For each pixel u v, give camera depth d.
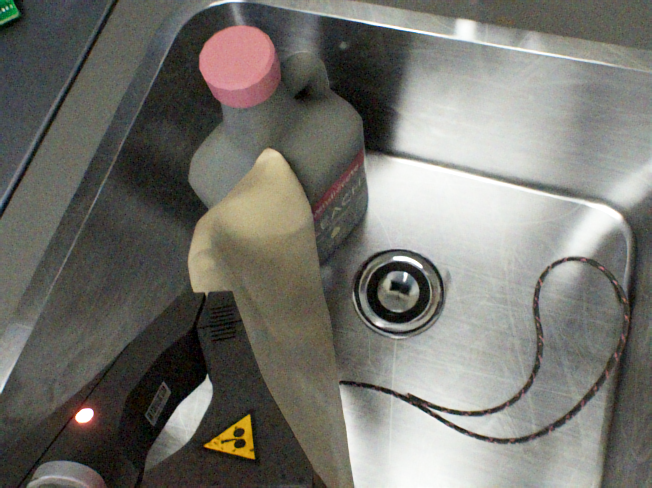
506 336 0.466
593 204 0.496
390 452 0.445
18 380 0.333
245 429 0.134
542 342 0.457
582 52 0.356
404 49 0.397
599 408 0.439
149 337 0.167
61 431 0.137
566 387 0.447
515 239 0.494
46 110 0.391
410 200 0.519
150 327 0.172
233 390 0.146
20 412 0.341
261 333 0.219
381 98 0.460
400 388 0.461
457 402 0.452
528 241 0.492
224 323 0.171
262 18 0.416
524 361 0.457
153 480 0.124
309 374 0.298
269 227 0.315
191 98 0.440
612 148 0.425
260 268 0.315
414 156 0.528
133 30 0.408
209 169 0.364
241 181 0.327
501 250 0.492
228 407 0.141
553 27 0.367
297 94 0.364
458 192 0.516
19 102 0.396
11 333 0.333
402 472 0.439
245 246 0.302
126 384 0.150
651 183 0.438
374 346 0.475
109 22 0.413
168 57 0.398
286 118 0.330
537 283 0.475
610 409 0.436
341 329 0.484
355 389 0.465
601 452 0.427
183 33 0.406
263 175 0.328
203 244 0.257
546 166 0.474
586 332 0.460
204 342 0.165
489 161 0.495
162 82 0.398
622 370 0.439
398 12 0.384
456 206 0.512
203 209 0.503
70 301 0.360
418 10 0.385
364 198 0.483
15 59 0.411
